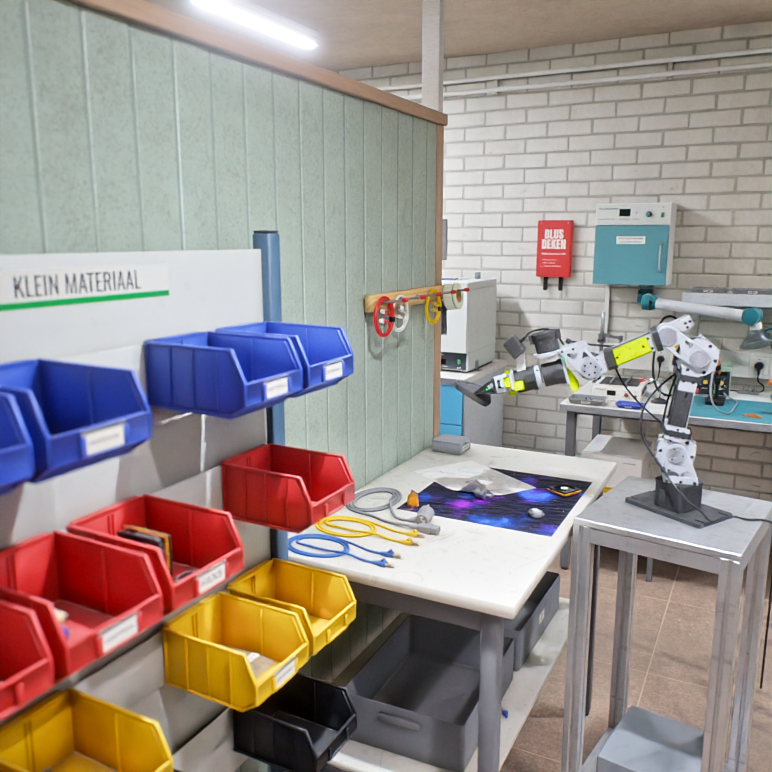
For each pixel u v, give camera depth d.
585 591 1.745
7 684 0.761
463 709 1.835
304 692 1.529
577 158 3.764
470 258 4.114
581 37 3.566
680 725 1.982
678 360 1.708
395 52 3.856
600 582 3.356
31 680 0.788
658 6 3.088
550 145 3.812
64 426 0.977
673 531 1.650
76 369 0.948
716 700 1.610
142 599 0.966
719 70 3.367
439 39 2.306
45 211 1.099
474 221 4.064
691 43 3.447
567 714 1.826
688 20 3.287
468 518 1.816
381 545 1.659
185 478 1.280
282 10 3.143
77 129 1.136
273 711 1.556
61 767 1.057
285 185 1.625
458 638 2.015
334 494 1.323
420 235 2.260
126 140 1.221
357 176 1.897
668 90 3.522
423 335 2.345
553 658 2.067
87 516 1.079
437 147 2.311
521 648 1.998
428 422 2.442
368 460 2.086
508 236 3.993
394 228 2.103
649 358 3.729
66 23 1.102
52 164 1.102
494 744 1.469
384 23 3.333
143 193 1.265
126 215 1.235
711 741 1.627
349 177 1.862
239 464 1.377
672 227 3.506
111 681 1.149
